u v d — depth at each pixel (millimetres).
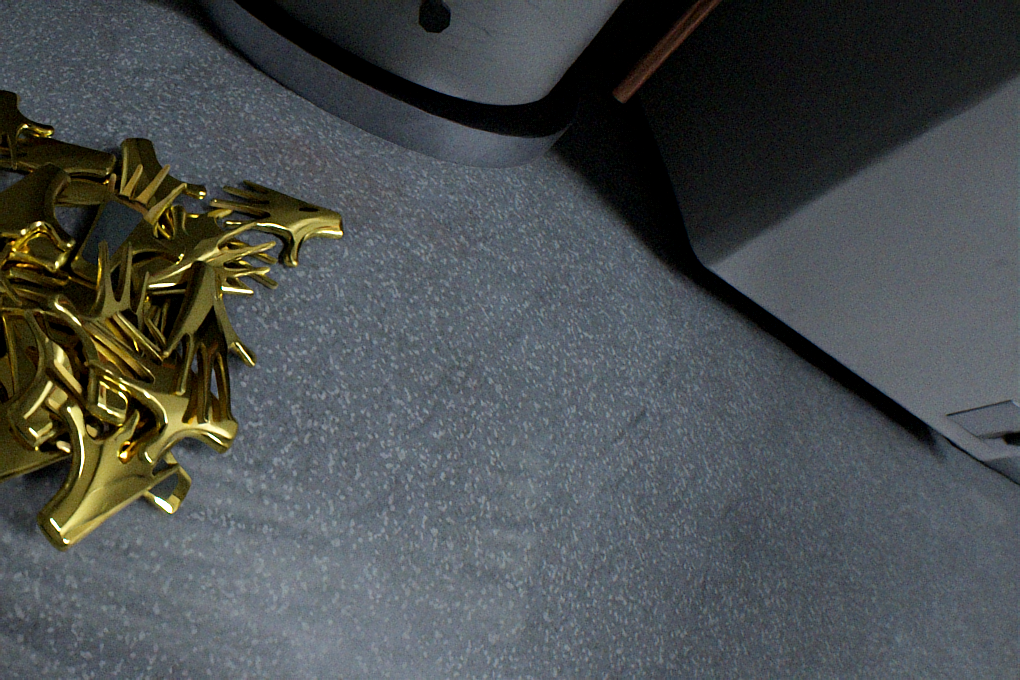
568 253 441
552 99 575
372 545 318
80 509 293
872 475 274
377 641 284
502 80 439
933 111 152
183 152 494
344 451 353
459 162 497
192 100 532
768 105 308
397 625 288
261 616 300
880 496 260
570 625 268
